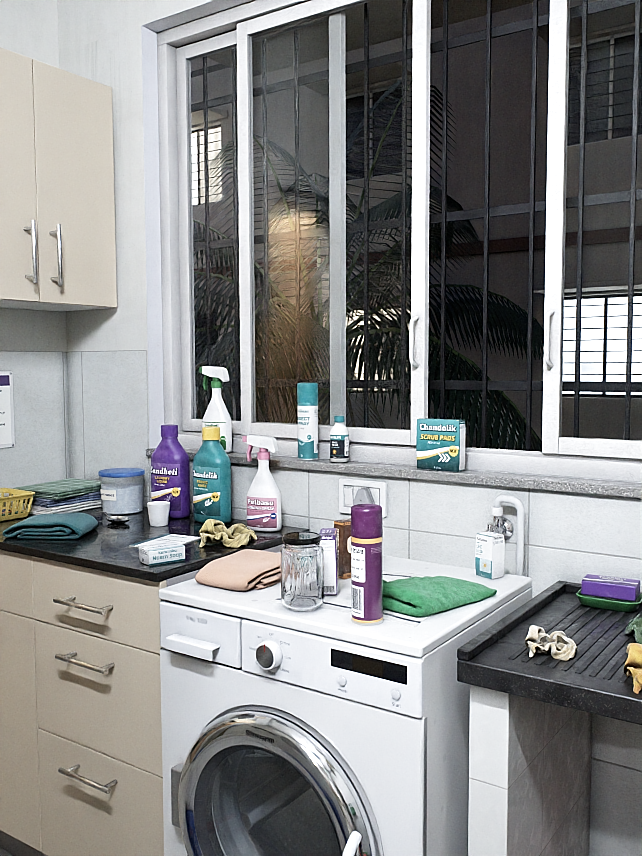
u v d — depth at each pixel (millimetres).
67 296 2328
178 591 1619
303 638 1431
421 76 1954
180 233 2476
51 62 2567
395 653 1333
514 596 1632
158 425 2497
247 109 2261
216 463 2177
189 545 1944
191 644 1555
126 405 2509
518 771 1375
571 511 1739
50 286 2279
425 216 1974
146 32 2392
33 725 1983
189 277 2472
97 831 1869
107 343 2547
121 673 1785
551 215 1798
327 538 1574
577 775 1666
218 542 1935
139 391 2472
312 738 1420
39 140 2230
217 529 1988
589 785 1743
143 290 2440
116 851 1835
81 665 1793
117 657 1789
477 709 1357
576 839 1679
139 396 2473
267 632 1477
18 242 2189
